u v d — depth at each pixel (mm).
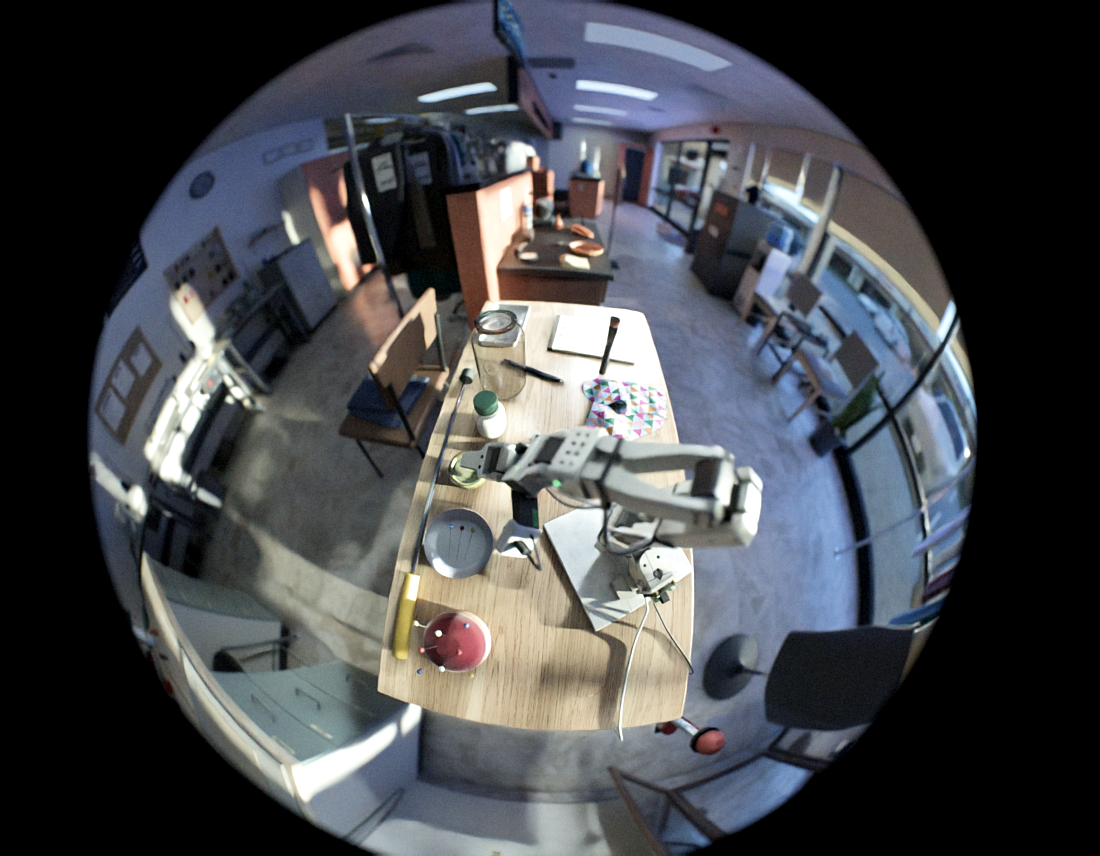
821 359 1274
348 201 603
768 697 374
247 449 1457
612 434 447
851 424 1045
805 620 780
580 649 289
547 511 398
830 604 769
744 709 586
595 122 3992
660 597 256
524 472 245
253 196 834
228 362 1354
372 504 1276
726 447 1435
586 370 553
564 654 286
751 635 835
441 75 881
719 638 867
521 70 891
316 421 1583
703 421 1541
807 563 973
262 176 759
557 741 664
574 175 3752
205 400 1184
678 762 484
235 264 1096
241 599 689
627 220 4394
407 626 288
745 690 659
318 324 2290
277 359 1896
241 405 1604
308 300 1995
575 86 1499
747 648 784
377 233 753
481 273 839
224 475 1315
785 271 1722
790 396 1693
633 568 292
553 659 283
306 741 162
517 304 659
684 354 1887
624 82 1084
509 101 1240
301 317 2033
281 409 1667
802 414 1588
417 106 1792
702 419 1549
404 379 791
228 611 485
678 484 209
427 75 795
